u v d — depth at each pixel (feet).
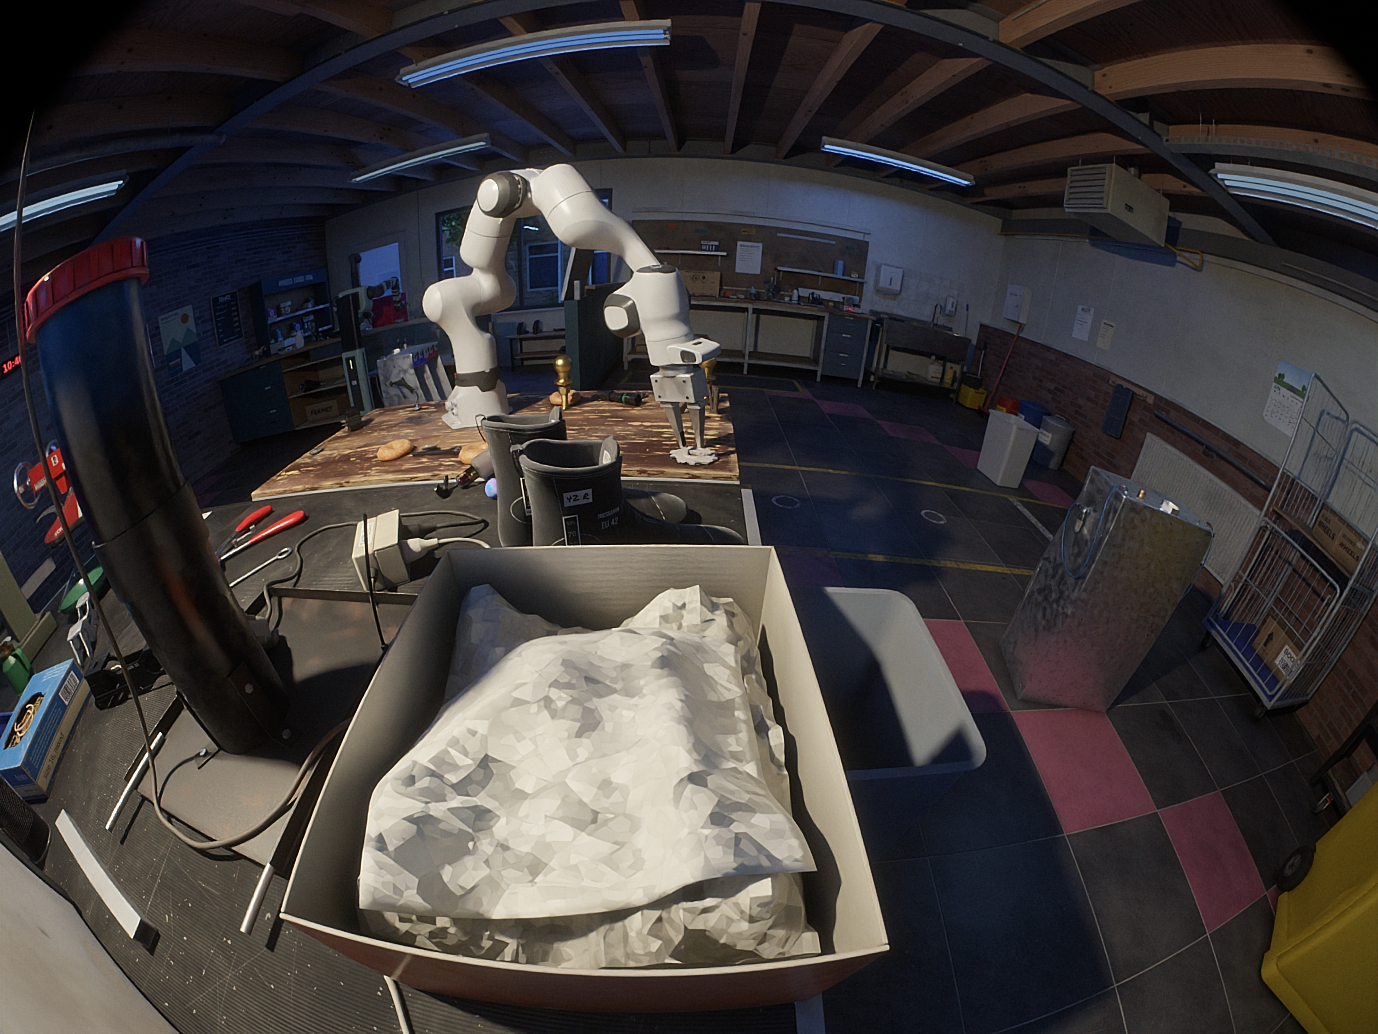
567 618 1.439
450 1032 0.745
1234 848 3.200
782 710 1.213
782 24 4.287
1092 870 3.396
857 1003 2.748
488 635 1.139
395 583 1.942
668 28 3.905
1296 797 3.478
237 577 1.956
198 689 0.934
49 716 0.757
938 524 8.476
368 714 0.837
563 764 0.839
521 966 0.515
